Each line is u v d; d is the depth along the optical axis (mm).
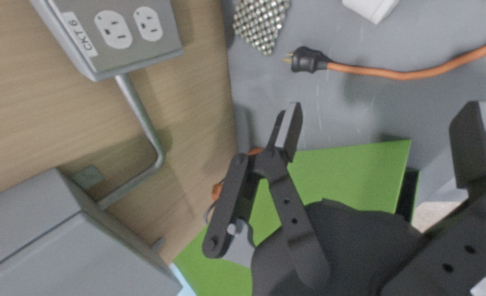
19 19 181
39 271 179
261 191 357
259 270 80
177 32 249
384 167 246
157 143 317
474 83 201
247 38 335
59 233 181
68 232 184
